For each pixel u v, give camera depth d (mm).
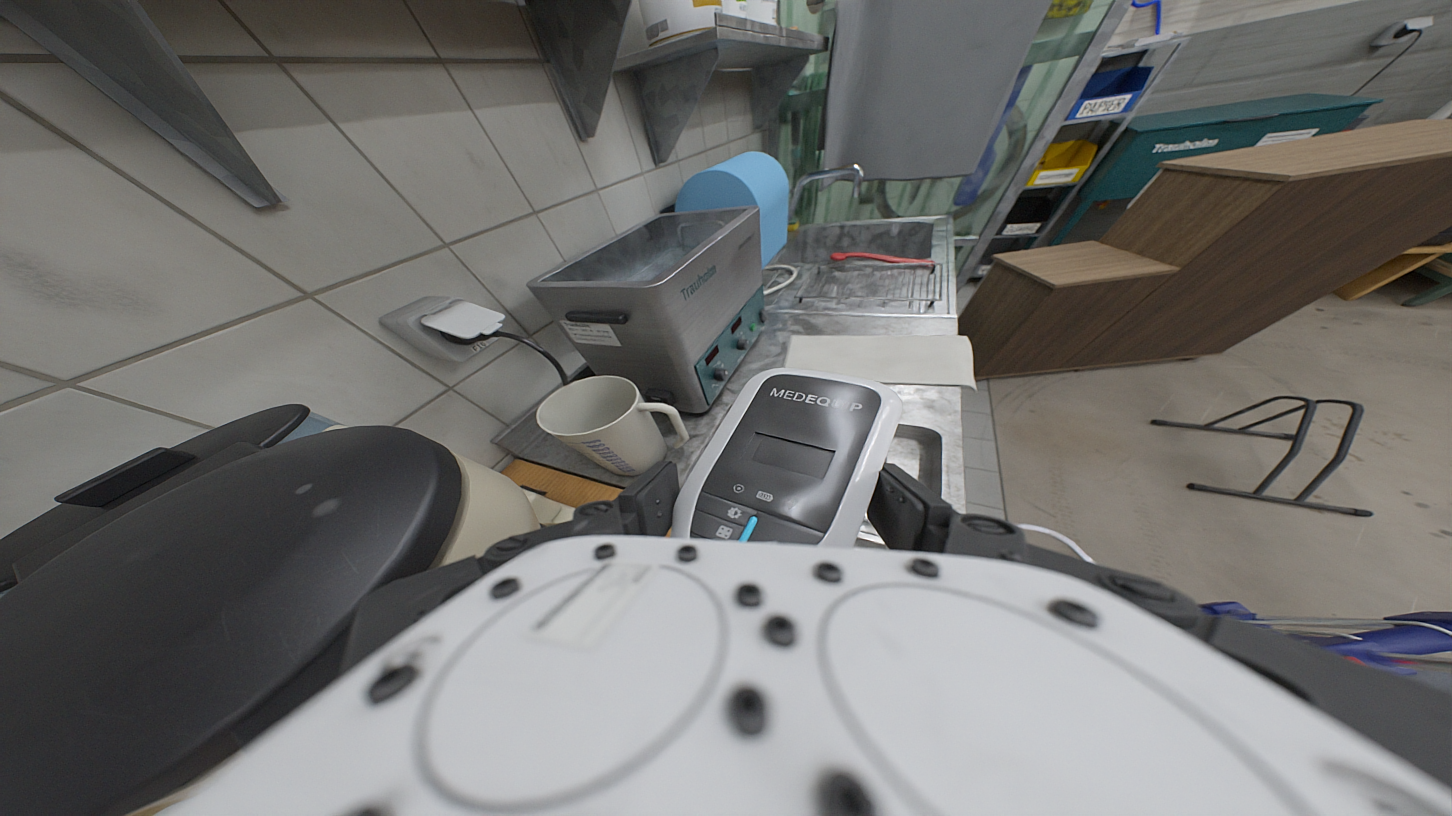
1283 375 1315
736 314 475
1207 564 907
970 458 1262
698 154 703
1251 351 1430
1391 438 1074
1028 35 648
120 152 192
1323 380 1270
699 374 411
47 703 71
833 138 874
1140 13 1337
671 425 491
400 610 59
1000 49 674
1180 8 1302
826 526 98
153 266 210
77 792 64
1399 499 948
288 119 239
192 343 230
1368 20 1209
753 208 435
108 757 67
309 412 197
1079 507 1069
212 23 205
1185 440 1180
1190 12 1302
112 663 75
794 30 568
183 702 72
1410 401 1155
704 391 443
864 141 868
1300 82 1357
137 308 209
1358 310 1507
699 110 663
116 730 69
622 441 342
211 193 221
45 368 190
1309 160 841
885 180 925
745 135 865
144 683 72
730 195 569
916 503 81
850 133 869
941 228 915
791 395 126
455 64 312
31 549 137
